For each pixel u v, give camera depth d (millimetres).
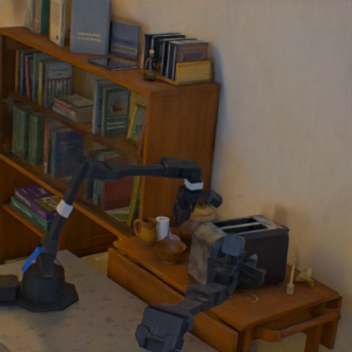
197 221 2778
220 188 3075
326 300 2557
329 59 2585
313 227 2735
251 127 2902
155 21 3242
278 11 2725
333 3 2541
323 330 2665
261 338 2395
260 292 2545
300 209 2771
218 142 3049
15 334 2384
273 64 2777
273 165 2842
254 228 2568
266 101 2827
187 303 1932
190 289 2020
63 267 2611
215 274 2130
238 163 2980
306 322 2415
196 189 2671
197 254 2519
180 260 2706
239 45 2892
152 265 2656
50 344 2351
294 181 2775
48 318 2483
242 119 2932
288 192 2804
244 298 2501
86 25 3209
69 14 3464
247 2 2832
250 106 2891
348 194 2599
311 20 2620
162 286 2580
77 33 3221
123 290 2687
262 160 2881
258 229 2578
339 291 2683
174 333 1792
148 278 2634
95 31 3213
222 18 2941
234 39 2908
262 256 2528
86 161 2484
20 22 4083
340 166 2609
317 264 2743
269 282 2572
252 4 2815
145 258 2699
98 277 2755
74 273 2767
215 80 3015
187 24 3095
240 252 2116
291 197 2796
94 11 3190
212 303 2038
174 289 2562
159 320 1811
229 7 2905
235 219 2588
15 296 2542
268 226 2556
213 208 3122
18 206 3775
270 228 2543
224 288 2070
